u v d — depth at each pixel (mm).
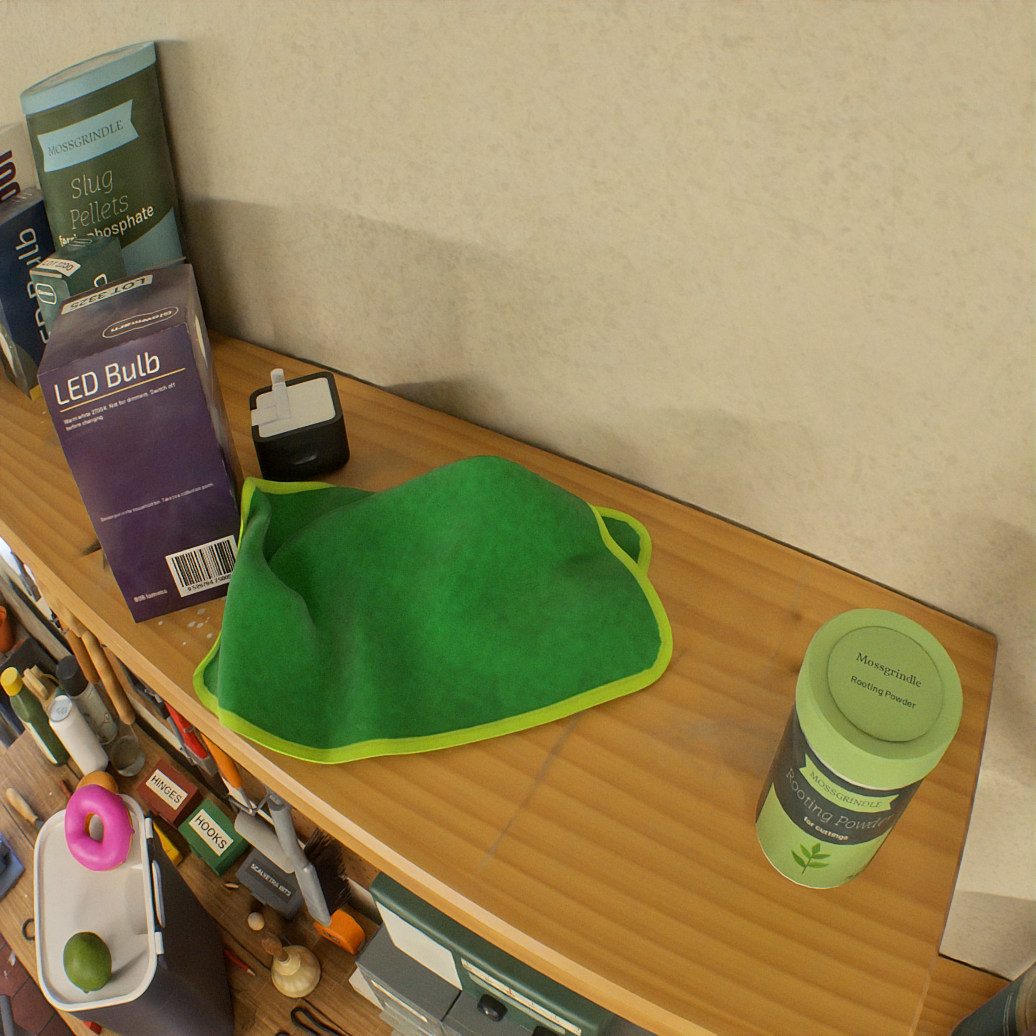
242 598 275
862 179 233
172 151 425
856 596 312
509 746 272
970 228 218
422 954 669
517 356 369
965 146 204
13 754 1302
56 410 245
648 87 259
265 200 405
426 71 304
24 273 415
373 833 248
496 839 246
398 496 324
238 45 349
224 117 385
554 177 304
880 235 241
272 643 275
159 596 309
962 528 280
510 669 287
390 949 725
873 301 256
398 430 404
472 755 270
